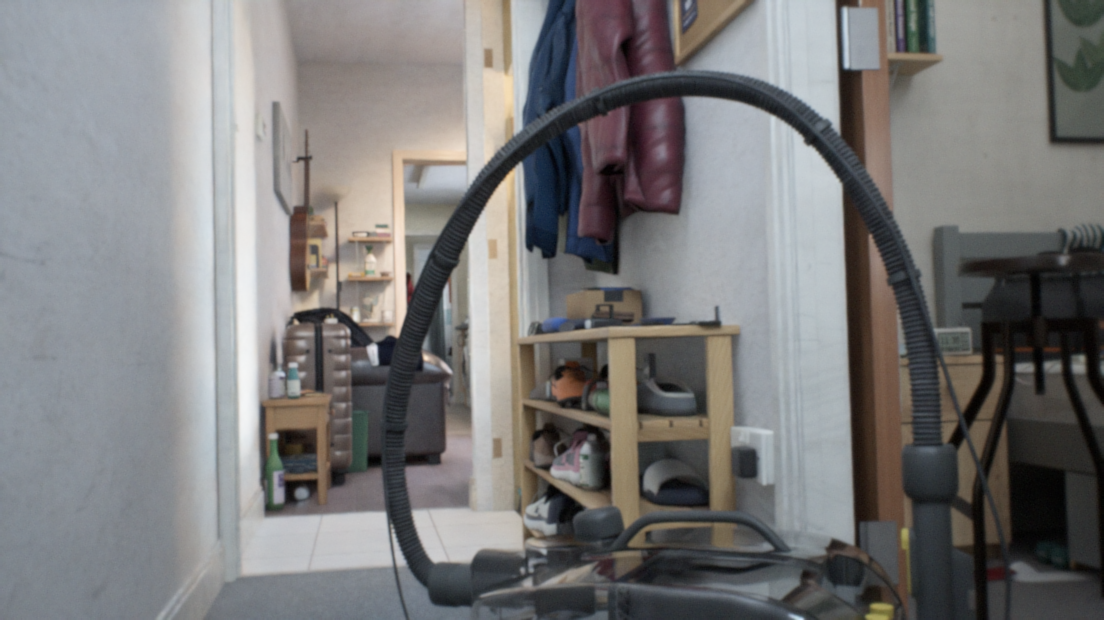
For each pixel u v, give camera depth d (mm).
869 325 1656
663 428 1844
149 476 1896
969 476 2765
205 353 2599
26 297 1219
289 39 6515
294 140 6837
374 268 7251
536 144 1219
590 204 2332
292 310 6333
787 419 1635
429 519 3736
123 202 1728
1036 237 3211
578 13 2330
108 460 1594
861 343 1691
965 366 2777
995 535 2772
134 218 1810
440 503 4126
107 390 1596
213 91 2812
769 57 1665
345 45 6976
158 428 1987
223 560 2739
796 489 1618
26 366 1214
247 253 3604
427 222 12281
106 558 1571
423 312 1270
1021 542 3038
